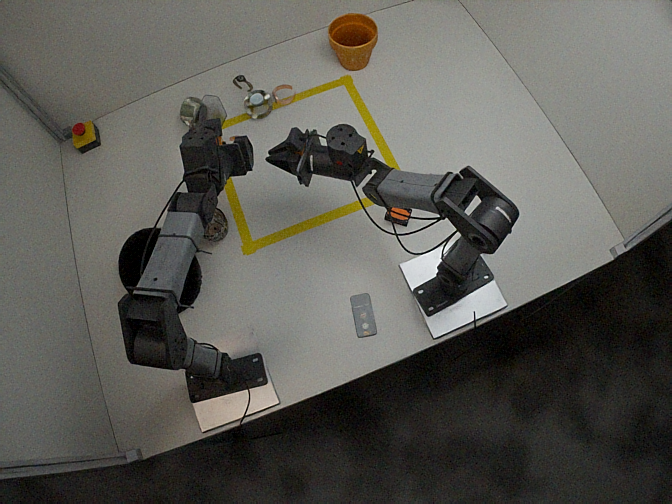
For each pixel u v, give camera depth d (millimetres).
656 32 740
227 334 1094
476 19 1379
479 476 1733
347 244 1163
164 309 649
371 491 1747
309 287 1133
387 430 1824
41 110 1216
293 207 1207
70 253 1190
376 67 1345
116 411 1060
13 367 775
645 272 1953
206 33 1259
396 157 1236
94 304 1157
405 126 1267
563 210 1153
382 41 1379
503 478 1722
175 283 699
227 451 1835
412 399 1858
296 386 1056
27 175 1082
